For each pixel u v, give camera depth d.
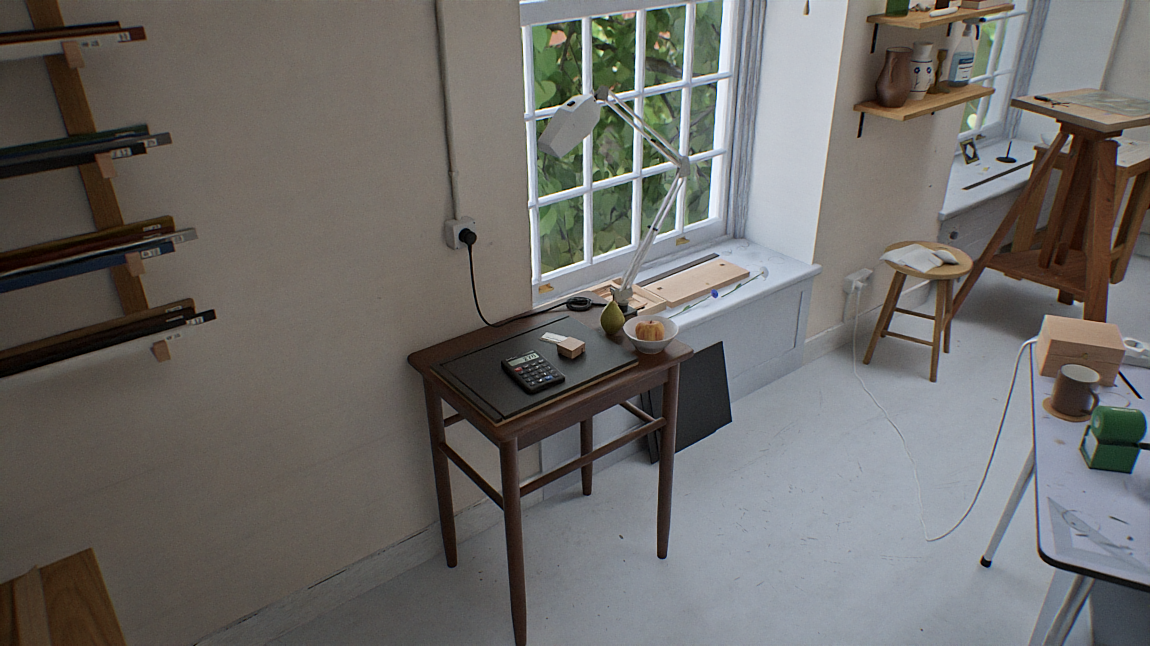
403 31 1.812
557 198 2.777
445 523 2.337
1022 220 3.934
